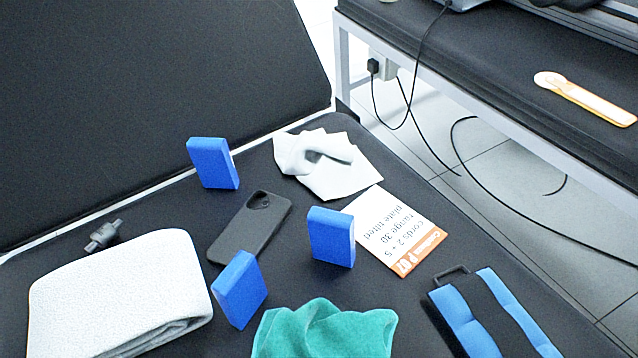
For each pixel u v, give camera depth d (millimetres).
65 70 698
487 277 532
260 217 657
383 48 1168
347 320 518
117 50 726
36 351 513
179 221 680
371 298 563
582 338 507
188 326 547
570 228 1218
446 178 1387
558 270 1131
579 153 785
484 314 501
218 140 644
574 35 970
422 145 1504
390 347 515
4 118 667
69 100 699
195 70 770
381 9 1137
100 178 714
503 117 905
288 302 568
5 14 671
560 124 795
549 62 903
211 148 641
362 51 1973
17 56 675
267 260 616
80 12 707
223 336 543
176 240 603
